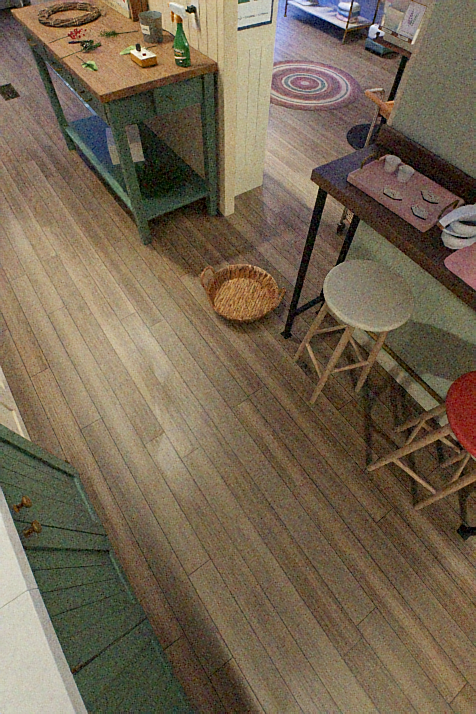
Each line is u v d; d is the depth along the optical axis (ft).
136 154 7.753
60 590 2.545
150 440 5.341
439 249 3.099
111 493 4.949
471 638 4.175
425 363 5.161
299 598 4.373
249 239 7.542
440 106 3.281
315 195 8.346
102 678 2.300
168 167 7.803
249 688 3.918
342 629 4.216
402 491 5.043
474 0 2.656
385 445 5.376
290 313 5.755
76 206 7.981
